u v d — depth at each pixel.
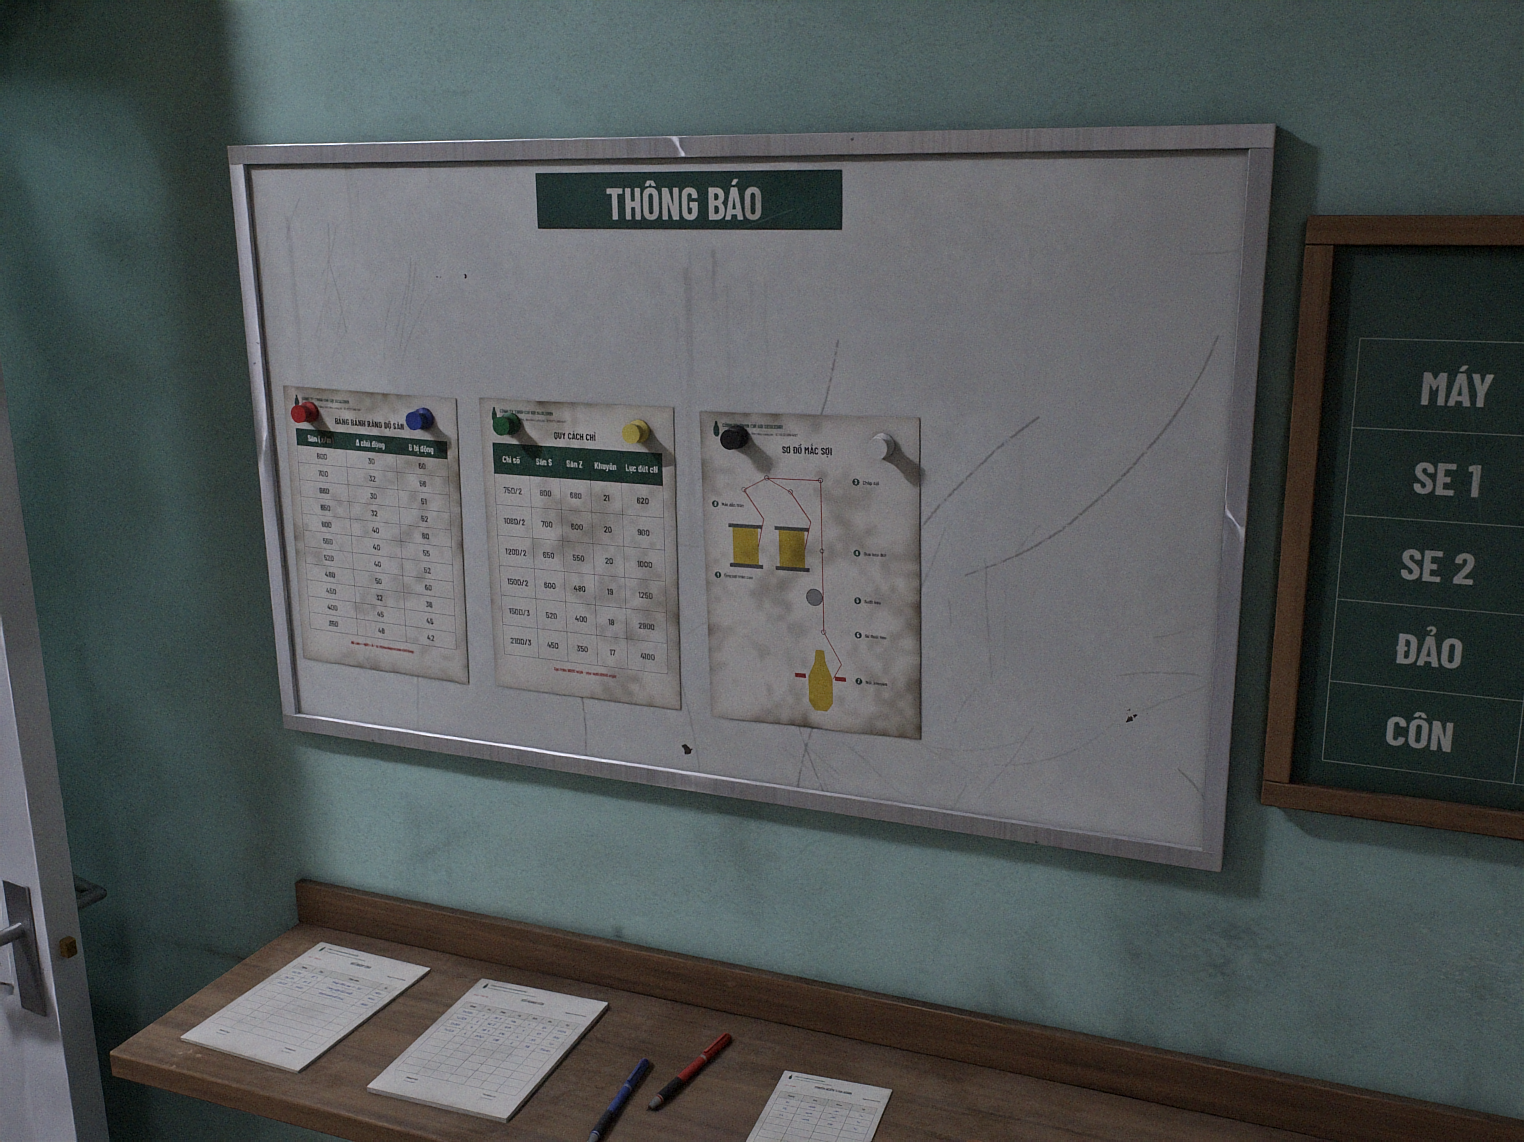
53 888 1.616
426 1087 1.419
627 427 1.410
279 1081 1.440
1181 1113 1.376
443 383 1.498
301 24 1.475
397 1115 1.386
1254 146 1.161
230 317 1.593
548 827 1.596
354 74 1.466
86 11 1.569
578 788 1.569
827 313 1.330
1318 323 1.172
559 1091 1.420
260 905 1.784
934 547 1.344
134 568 1.731
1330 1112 1.329
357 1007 1.561
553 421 1.460
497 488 1.503
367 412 1.540
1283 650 1.242
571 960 1.609
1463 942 1.264
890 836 1.444
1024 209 1.244
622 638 1.490
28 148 1.642
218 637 1.708
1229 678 1.267
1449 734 1.216
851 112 1.291
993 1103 1.394
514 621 1.533
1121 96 1.206
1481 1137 1.283
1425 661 1.210
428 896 1.682
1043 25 1.215
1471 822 1.219
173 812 1.801
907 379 1.317
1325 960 1.312
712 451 1.403
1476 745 1.211
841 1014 1.497
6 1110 1.767
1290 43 1.151
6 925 1.652
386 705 1.624
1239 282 1.194
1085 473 1.277
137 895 1.860
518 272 1.436
